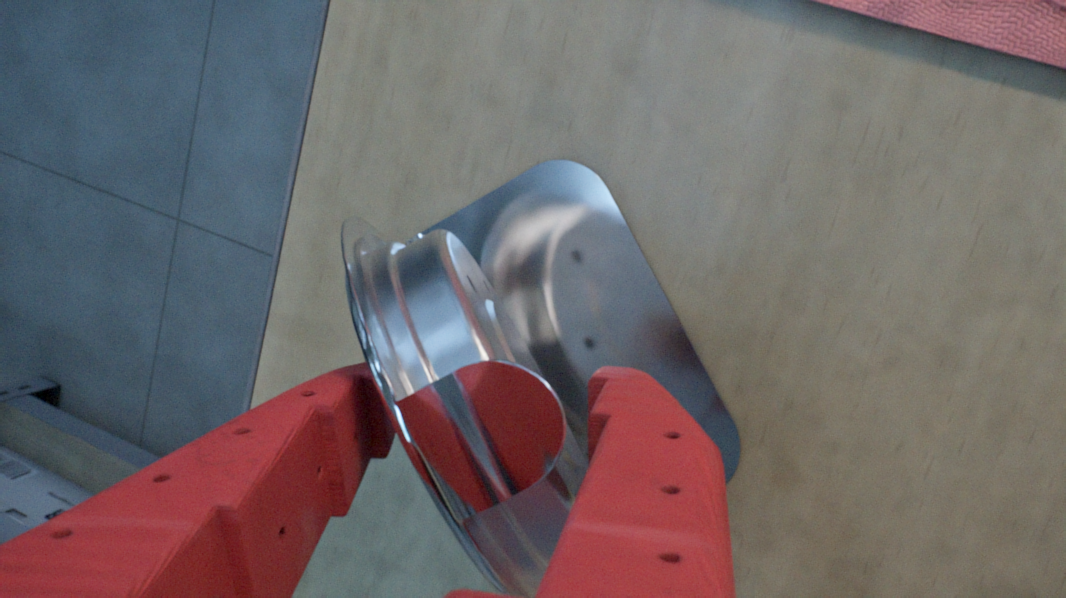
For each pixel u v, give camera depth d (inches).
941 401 5.24
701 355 5.70
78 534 2.98
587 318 5.90
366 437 4.29
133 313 53.75
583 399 6.00
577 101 5.74
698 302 5.65
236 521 3.16
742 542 5.78
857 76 5.14
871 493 5.45
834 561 5.59
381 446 4.37
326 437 3.92
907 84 5.06
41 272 55.88
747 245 5.50
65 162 53.91
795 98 5.28
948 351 5.18
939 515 5.33
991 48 4.83
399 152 6.25
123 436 55.45
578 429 6.04
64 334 55.96
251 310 50.67
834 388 5.44
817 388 5.47
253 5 47.74
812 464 5.55
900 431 5.34
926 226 5.13
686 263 5.65
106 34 51.45
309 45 46.89
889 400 5.34
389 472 6.66
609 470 3.28
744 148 5.42
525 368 3.22
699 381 5.70
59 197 54.48
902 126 5.10
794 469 5.59
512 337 4.85
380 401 4.27
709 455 3.39
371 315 3.98
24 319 56.98
